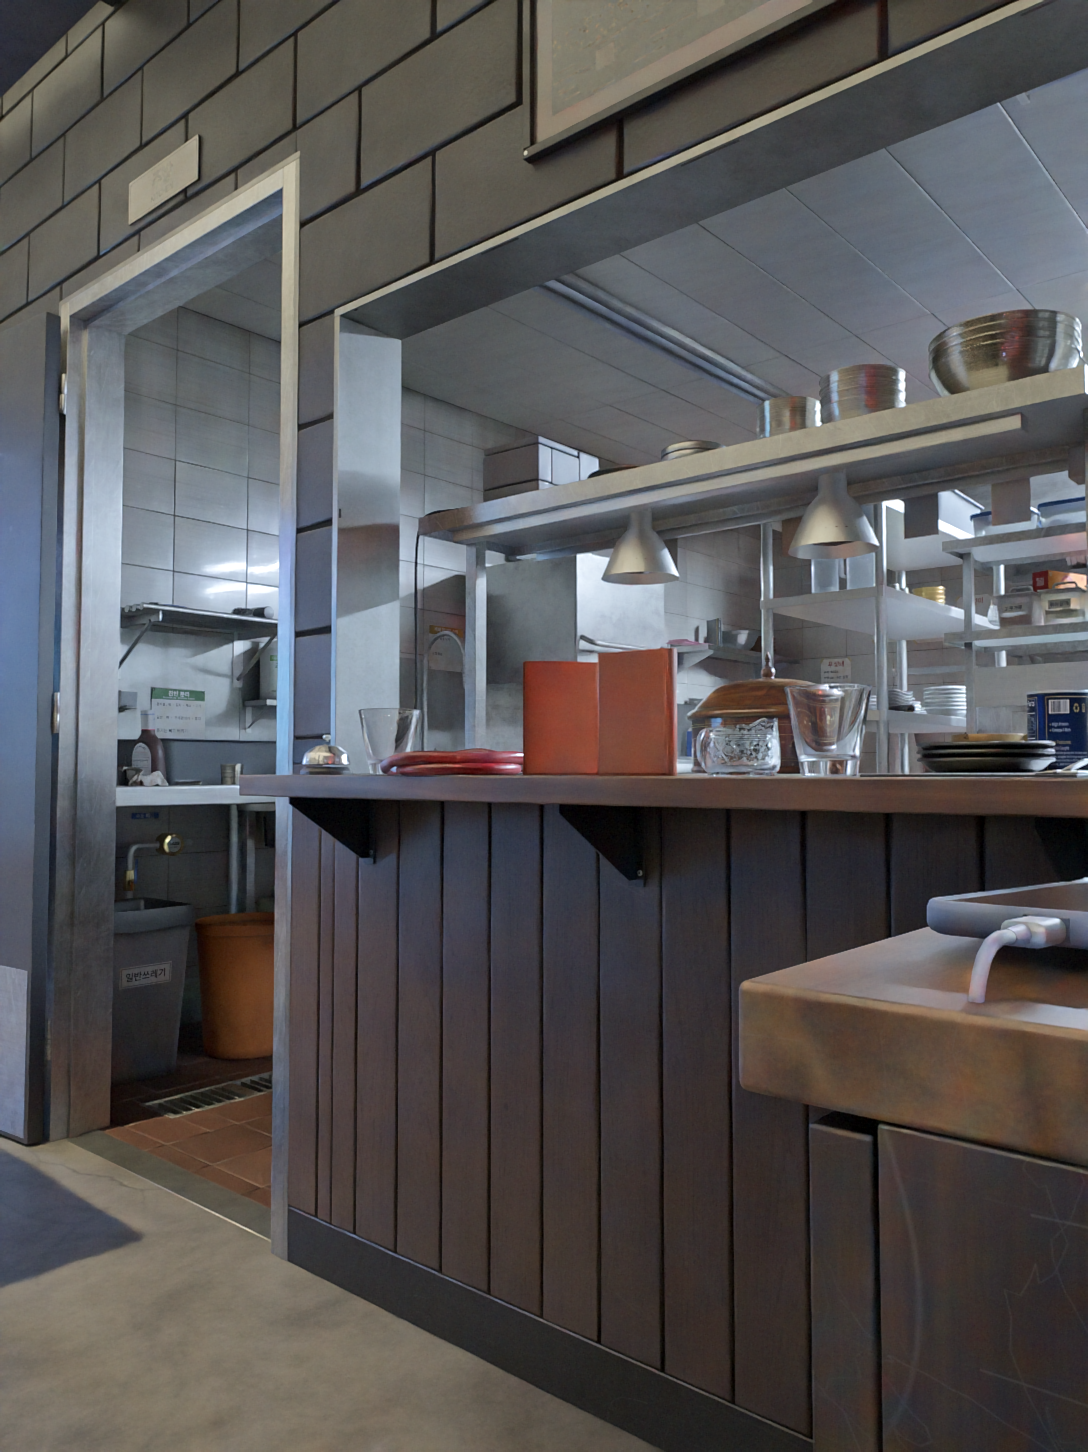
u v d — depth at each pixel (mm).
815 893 1302
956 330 1447
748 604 6911
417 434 4747
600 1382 1486
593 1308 1499
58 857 2633
